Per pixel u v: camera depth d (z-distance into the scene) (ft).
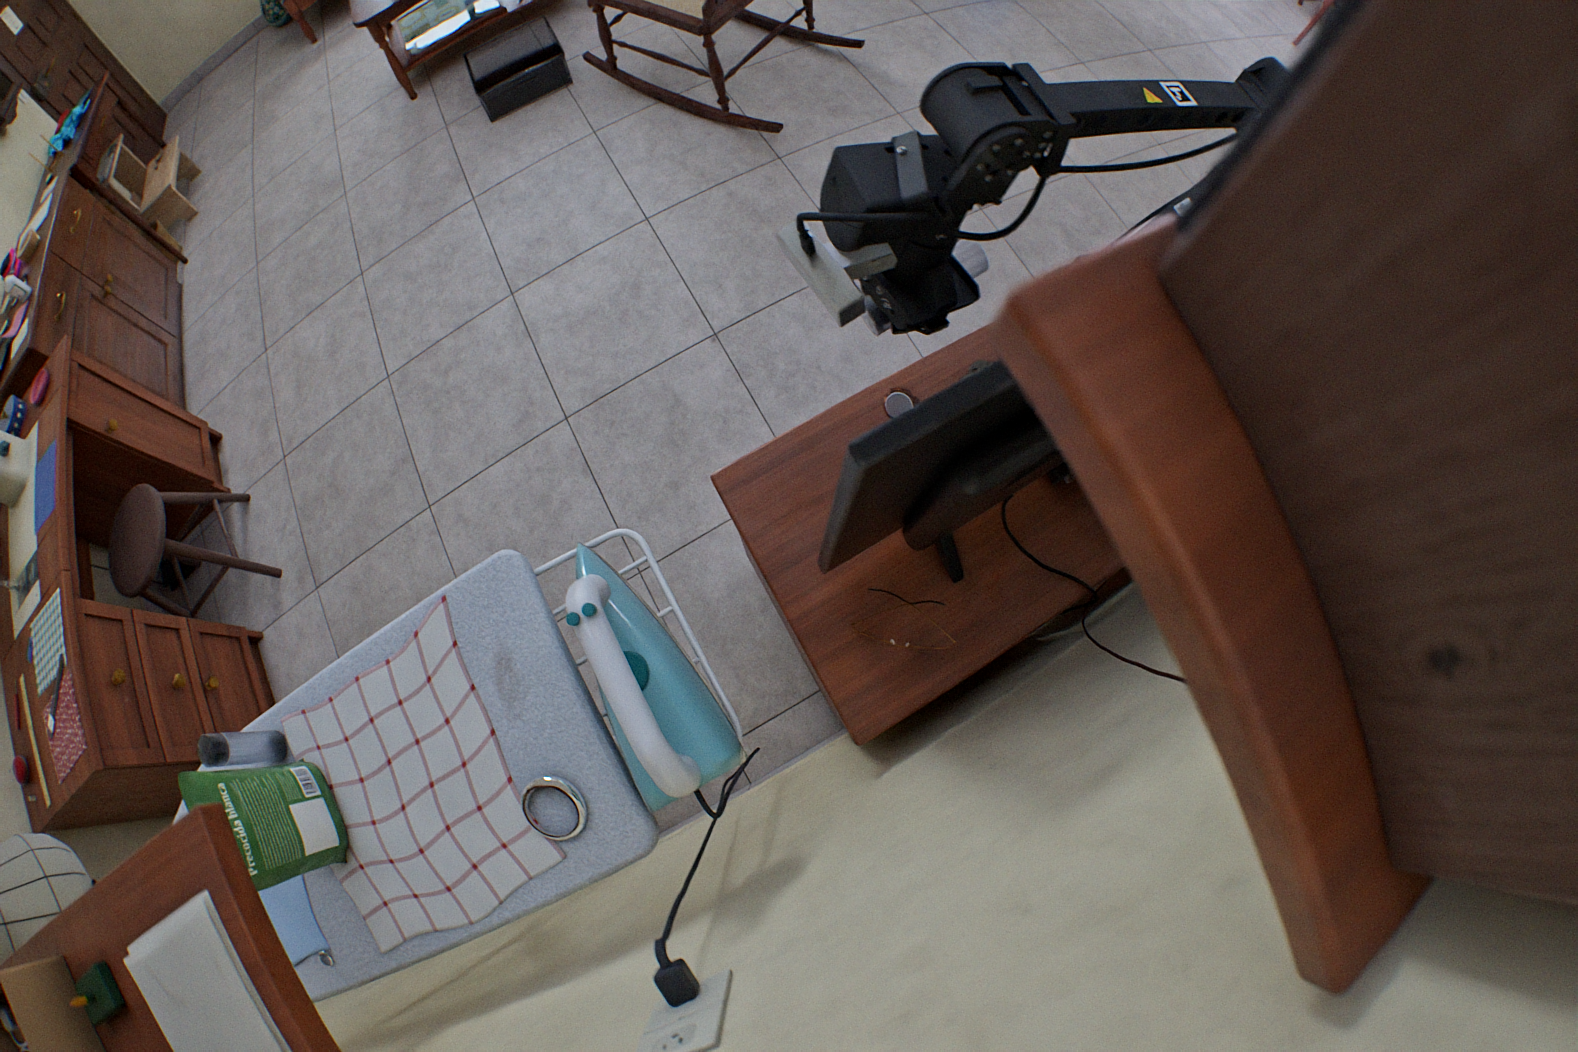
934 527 2.190
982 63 1.188
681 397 5.308
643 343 5.398
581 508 5.140
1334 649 0.402
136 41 4.790
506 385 5.336
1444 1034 0.242
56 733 2.305
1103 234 5.666
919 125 5.878
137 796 3.059
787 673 4.920
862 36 6.154
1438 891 0.383
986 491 1.773
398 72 5.557
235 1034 0.588
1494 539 0.224
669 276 5.519
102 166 4.293
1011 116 1.158
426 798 2.050
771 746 4.822
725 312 5.451
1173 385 0.438
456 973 2.937
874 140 5.828
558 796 2.065
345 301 5.537
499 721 2.108
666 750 1.727
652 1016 1.334
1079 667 2.418
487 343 5.413
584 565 2.084
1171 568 0.424
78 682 2.394
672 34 6.164
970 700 3.171
